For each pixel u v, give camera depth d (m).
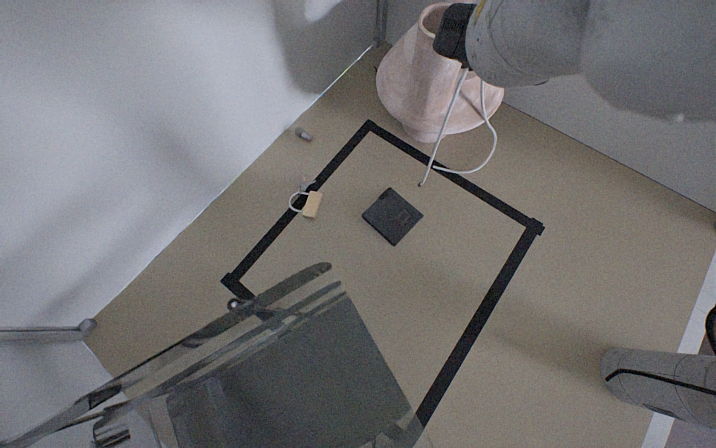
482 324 0.553
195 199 0.616
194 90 0.471
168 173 0.524
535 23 0.129
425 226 0.626
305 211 0.633
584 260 0.590
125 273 0.580
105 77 0.365
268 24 0.511
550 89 0.638
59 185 0.394
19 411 0.380
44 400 0.415
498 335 0.545
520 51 0.147
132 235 0.540
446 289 0.578
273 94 0.621
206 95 0.494
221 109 0.536
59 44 0.315
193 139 0.525
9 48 0.288
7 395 0.386
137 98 0.410
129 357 0.552
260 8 0.481
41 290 0.460
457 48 0.250
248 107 0.586
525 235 0.612
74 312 0.536
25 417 0.379
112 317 0.579
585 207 0.630
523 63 0.155
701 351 1.242
